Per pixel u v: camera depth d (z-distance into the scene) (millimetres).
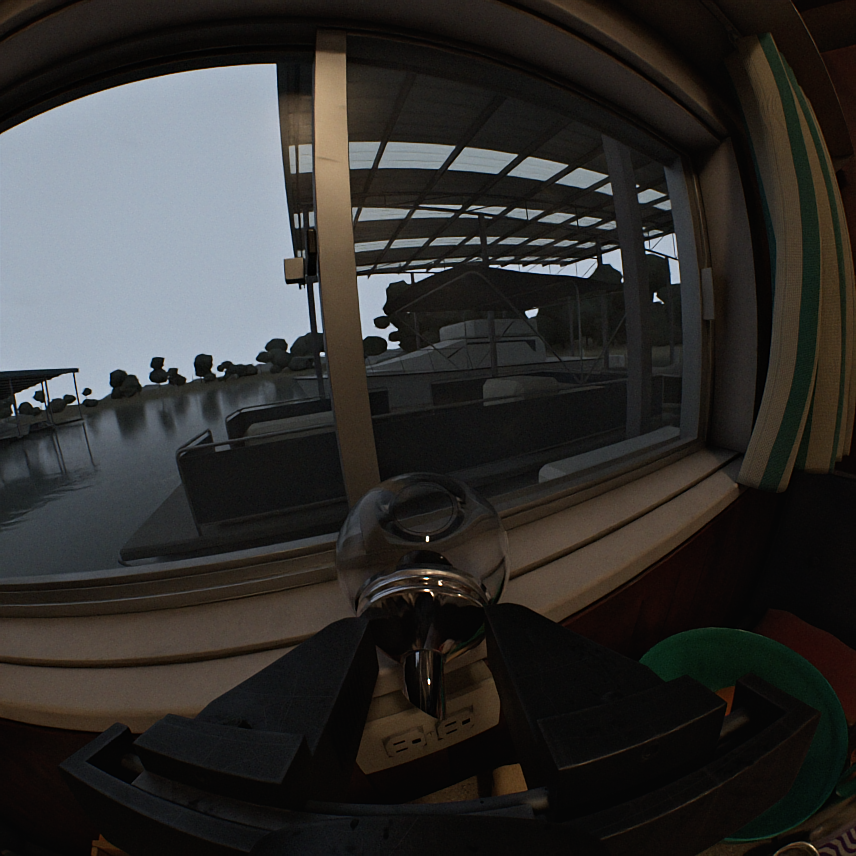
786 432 229
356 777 204
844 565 351
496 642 87
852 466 398
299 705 60
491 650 99
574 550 235
